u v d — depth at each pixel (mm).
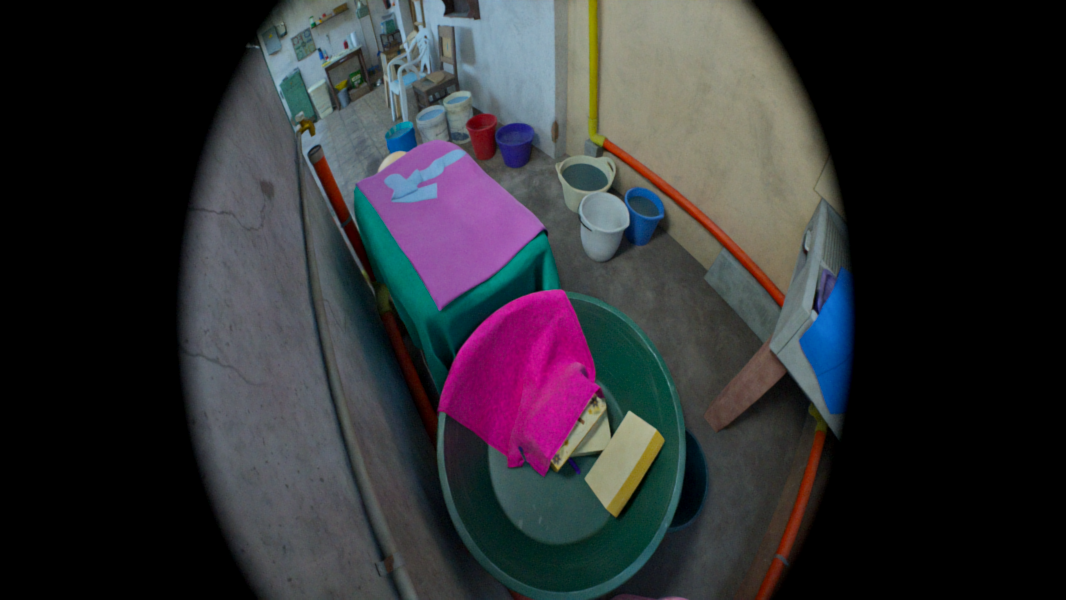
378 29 4113
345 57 3678
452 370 636
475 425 676
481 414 704
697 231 1661
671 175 1655
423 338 713
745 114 1046
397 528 363
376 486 375
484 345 686
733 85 1028
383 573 253
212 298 169
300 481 208
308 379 322
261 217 338
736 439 1176
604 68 1679
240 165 297
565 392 651
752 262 1326
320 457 265
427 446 922
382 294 1347
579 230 1964
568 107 2164
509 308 703
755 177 1148
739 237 1390
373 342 881
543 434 614
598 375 769
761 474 1062
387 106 3650
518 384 781
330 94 4211
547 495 645
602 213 1834
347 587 188
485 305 766
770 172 1056
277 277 338
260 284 277
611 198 1735
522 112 2485
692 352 1444
